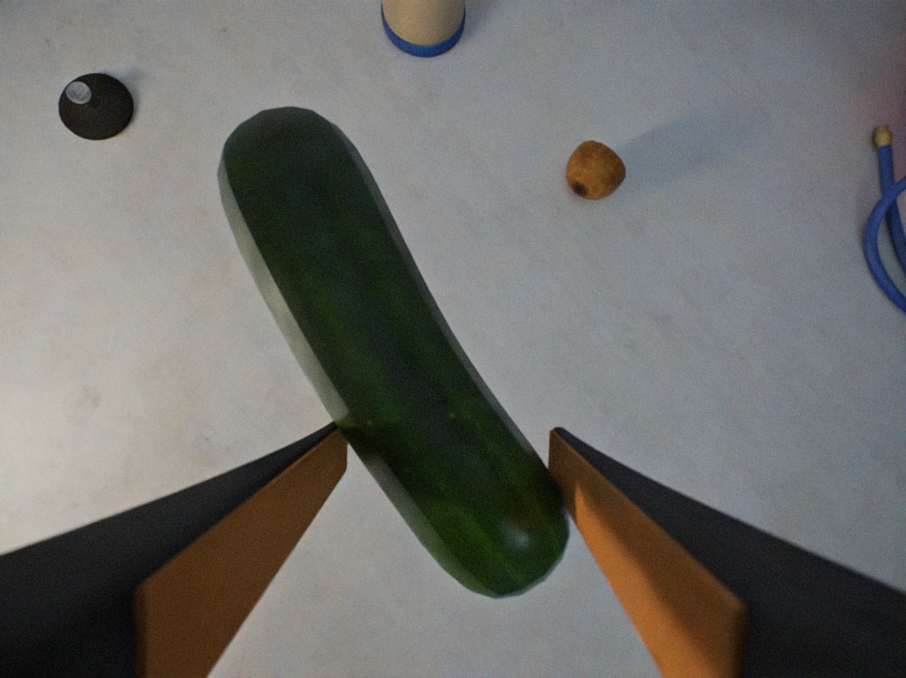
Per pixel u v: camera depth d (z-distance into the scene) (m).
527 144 0.430
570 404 0.405
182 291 0.394
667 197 0.433
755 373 0.420
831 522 0.409
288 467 0.083
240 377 0.390
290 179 0.106
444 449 0.100
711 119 0.445
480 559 0.096
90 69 0.410
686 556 0.053
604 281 0.420
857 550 0.408
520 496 0.099
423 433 0.101
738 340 0.422
